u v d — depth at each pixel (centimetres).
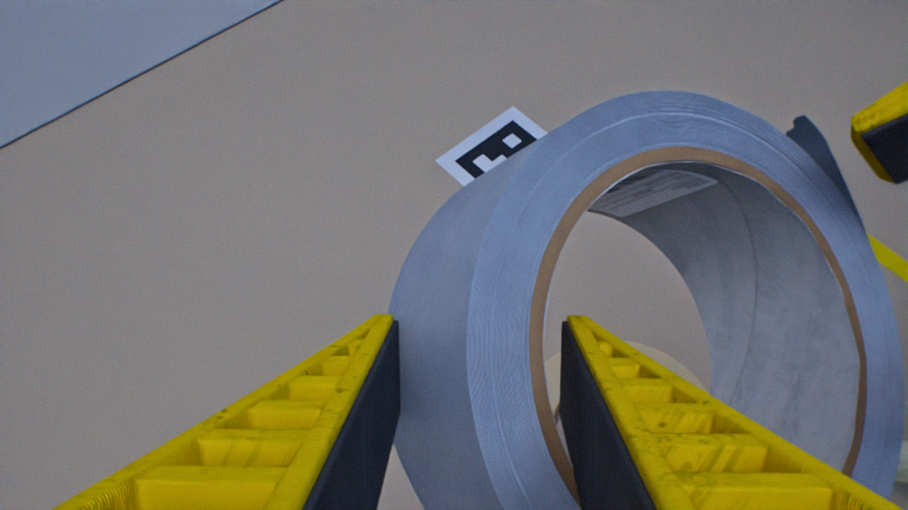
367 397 10.8
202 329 52.5
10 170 60.9
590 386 11.0
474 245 13.2
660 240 19.9
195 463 8.6
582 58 65.7
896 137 14.0
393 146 61.0
